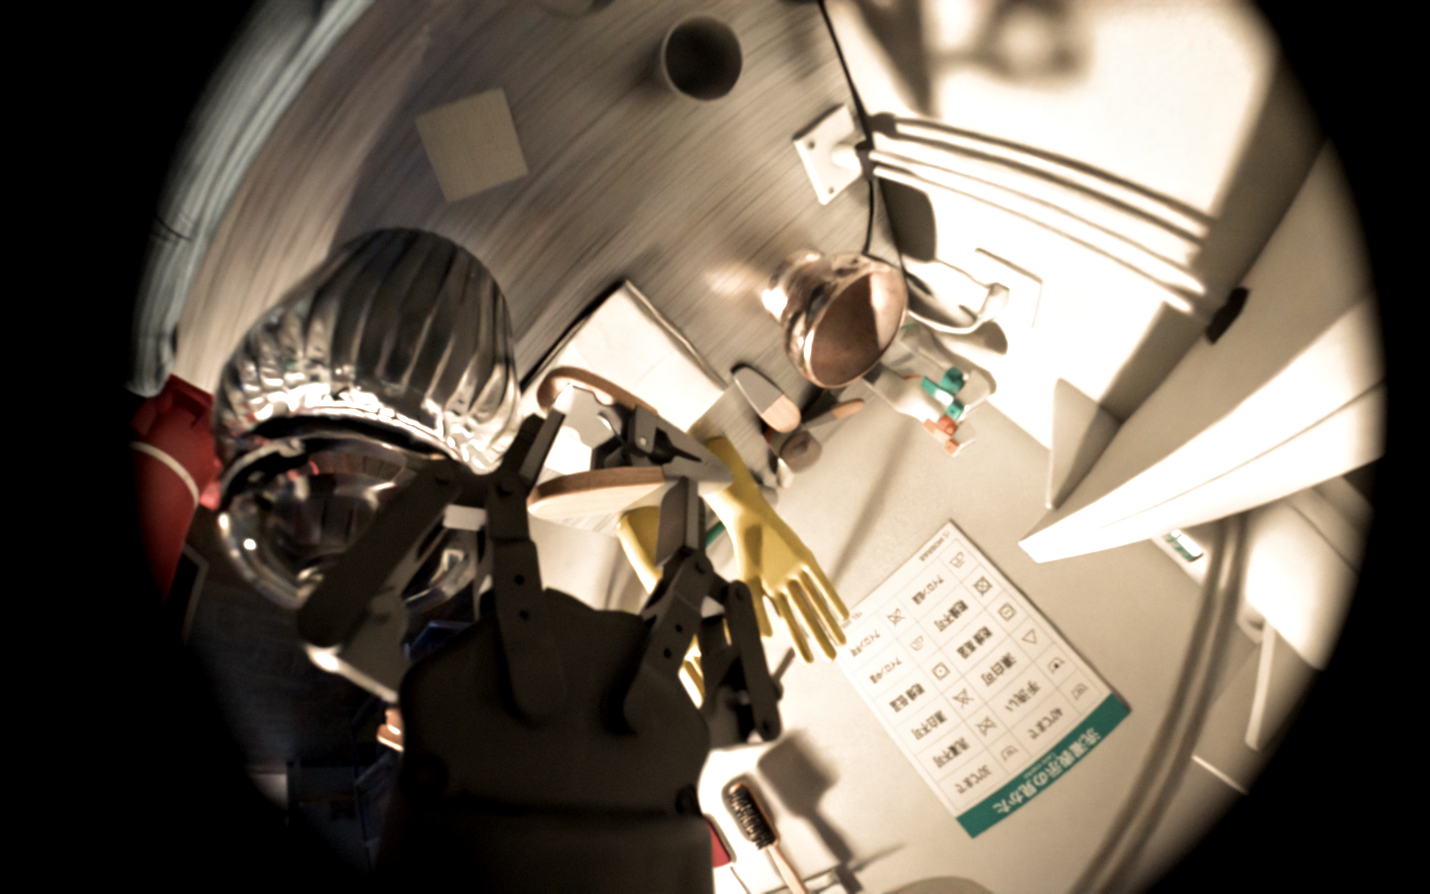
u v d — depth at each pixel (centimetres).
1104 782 27.0
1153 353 23.8
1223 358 10.5
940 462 61.4
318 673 121.7
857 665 52.4
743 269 38.1
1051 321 34.0
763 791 47.7
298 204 14.0
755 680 10.7
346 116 13.3
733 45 20.1
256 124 9.4
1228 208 11.8
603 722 7.1
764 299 42.0
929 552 55.6
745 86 26.4
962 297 46.1
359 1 9.6
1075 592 42.1
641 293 31.6
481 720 5.4
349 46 11.1
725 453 50.5
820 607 37.6
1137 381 27.5
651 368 37.0
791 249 39.7
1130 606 36.8
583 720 6.9
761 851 41.8
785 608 39.2
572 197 25.3
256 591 81.8
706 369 41.3
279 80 9.1
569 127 22.1
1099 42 12.1
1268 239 10.4
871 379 61.9
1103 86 13.9
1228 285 14.3
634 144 25.3
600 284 30.8
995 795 33.4
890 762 42.7
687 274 35.0
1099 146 17.1
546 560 96.9
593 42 19.2
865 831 38.2
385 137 15.6
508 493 9.6
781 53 25.8
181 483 17.7
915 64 23.9
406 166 17.4
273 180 12.1
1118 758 27.8
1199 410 10.3
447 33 14.1
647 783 6.5
